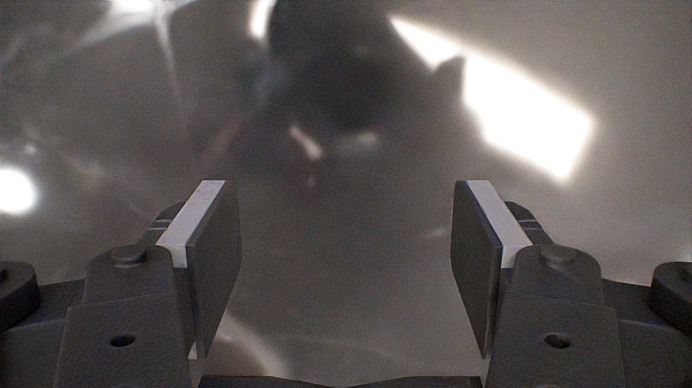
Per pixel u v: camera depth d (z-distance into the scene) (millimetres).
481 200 115
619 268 204
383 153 191
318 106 186
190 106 186
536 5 175
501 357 57
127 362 57
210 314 107
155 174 194
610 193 195
